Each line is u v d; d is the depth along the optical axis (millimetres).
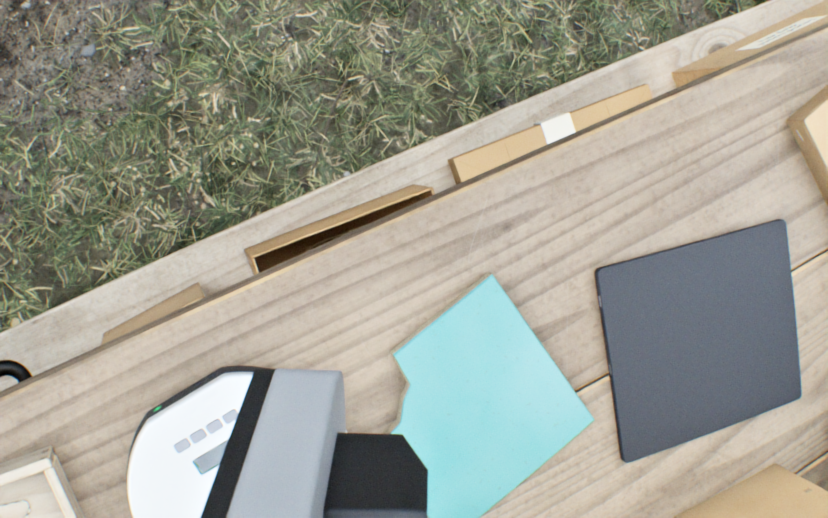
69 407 535
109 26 1323
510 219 597
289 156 1415
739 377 650
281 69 1399
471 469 598
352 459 69
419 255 584
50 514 533
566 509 630
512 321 595
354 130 1432
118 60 1332
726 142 636
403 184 1223
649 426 633
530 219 601
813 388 679
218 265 1170
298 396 70
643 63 1300
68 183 1330
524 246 602
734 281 640
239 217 1404
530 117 1261
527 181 598
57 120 1316
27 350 1113
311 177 1427
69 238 1338
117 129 1336
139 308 1148
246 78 1386
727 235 635
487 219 593
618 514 642
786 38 1189
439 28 1457
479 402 594
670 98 621
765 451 672
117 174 1348
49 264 1333
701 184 633
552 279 609
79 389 535
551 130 1243
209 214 1391
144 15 1335
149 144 1357
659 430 636
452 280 591
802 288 666
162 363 548
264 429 65
